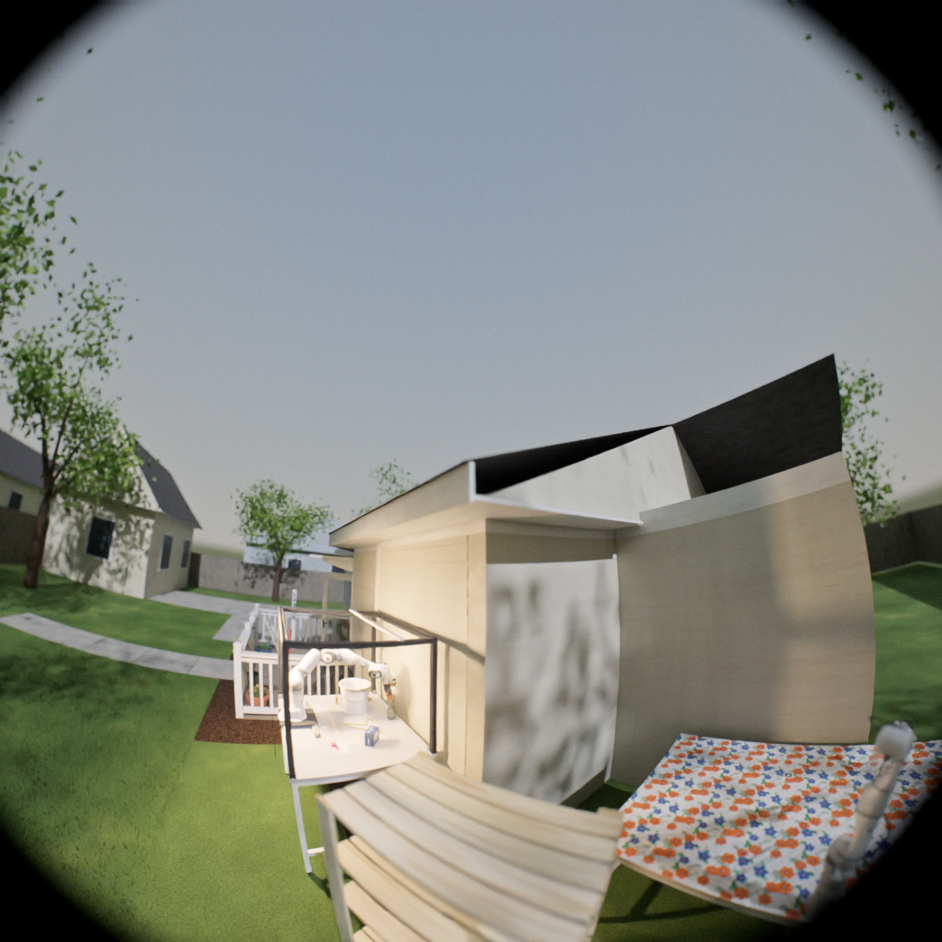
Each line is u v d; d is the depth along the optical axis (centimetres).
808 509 106.1
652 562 204.4
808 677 73.1
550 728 142.8
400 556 257.6
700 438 388.7
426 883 28.5
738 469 383.5
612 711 178.7
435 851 40.3
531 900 21.6
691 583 170.7
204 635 471.0
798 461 298.6
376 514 231.6
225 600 935.9
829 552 87.6
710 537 167.0
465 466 132.0
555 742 140.7
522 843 42.0
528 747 129.9
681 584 177.5
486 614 147.2
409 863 35.1
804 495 110.0
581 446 246.6
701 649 146.2
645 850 43.7
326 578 535.5
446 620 175.6
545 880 27.1
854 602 64.2
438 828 50.9
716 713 115.2
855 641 55.4
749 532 141.3
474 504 134.3
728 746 87.8
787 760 49.7
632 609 207.3
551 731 142.3
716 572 156.0
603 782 148.9
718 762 79.0
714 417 349.7
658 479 281.5
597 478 198.1
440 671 167.1
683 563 181.0
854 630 58.4
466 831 49.0
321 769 105.2
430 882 28.9
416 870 32.8
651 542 209.9
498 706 131.1
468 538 176.1
